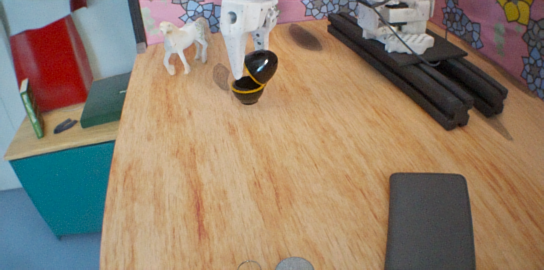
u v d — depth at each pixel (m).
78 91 1.025
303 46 0.598
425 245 0.237
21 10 0.979
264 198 0.315
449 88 0.387
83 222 1.091
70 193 1.000
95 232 1.169
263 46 0.428
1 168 1.254
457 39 0.629
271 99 0.455
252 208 0.305
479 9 0.540
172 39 0.454
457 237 0.237
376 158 0.350
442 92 0.376
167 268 0.254
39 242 1.097
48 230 1.156
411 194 0.281
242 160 0.359
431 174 0.294
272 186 0.327
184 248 0.271
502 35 0.497
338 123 0.404
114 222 0.293
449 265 0.220
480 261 0.232
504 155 0.336
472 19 0.570
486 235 0.253
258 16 0.357
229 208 0.306
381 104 0.434
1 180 1.292
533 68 0.436
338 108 0.430
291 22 0.706
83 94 1.039
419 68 0.439
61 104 1.036
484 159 0.334
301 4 0.687
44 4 1.005
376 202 0.302
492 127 0.381
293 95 0.461
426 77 0.407
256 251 0.267
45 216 1.036
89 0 1.063
